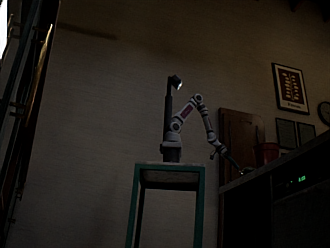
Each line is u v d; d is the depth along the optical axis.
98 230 2.726
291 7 4.495
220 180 3.027
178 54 3.804
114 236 2.709
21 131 1.815
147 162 1.894
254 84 3.699
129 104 3.404
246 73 3.770
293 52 4.037
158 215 2.836
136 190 1.818
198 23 4.092
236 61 3.847
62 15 3.916
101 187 2.931
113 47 3.756
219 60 3.825
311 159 1.512
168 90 2.441
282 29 4.231
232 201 2.076
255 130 3.262
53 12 1.011
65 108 3.308
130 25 3.949
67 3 4.020
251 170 2.004
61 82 3.456
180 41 3.908
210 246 2.709
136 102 3.424
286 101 3.592
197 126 3.346
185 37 3.949
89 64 3.605
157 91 3.518
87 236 2.690
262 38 4.095
